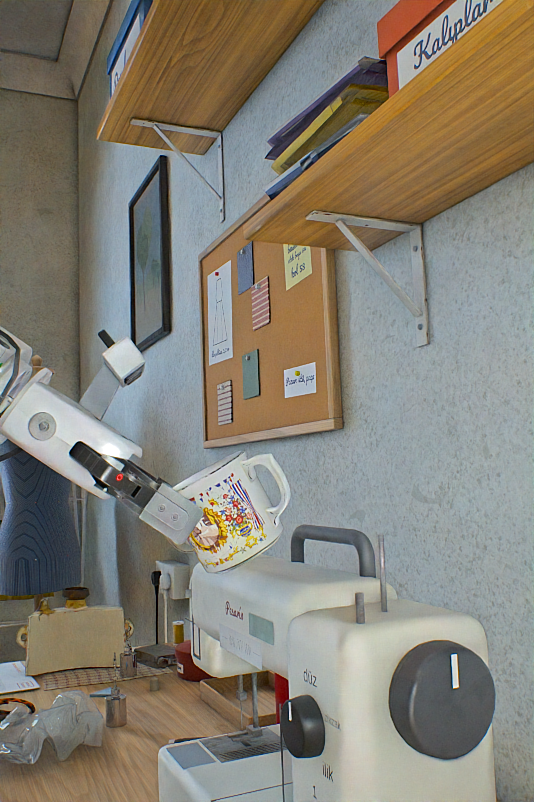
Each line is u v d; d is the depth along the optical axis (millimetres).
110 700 1086
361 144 709
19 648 3128
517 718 779
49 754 980
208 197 1722
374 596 565
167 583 1829
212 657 729
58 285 3370
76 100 3498
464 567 863
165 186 2037
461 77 591
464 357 867
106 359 549
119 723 1084
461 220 873
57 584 2145
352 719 451
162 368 2075
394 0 1006
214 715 1123
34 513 2160
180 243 1926
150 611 2180
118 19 2675
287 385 1287
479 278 843
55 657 1405
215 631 700
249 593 623
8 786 878
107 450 539
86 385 3198
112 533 2681
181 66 1368
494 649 814
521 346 780
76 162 3469
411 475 964
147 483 541
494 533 817
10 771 925
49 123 3436
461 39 566
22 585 2086
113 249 2703
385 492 1021
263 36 1283
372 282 1056
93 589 3021
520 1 507
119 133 1625
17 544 2116
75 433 536
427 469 932
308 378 1213
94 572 3002
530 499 766
